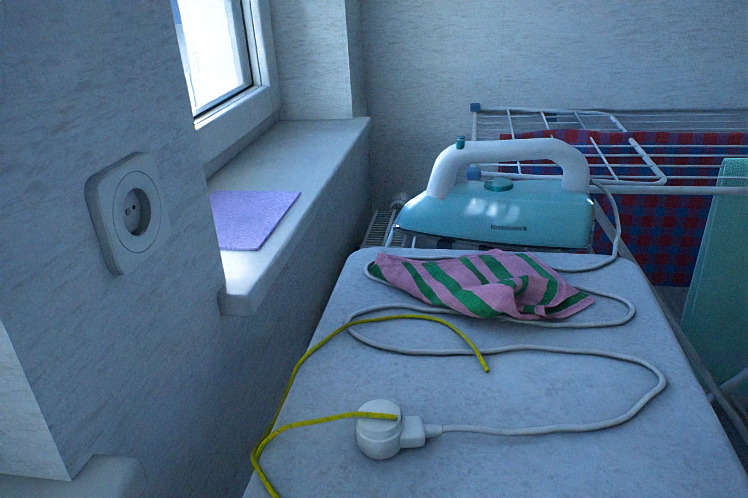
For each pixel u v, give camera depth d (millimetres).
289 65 1253
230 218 796
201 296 582
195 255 567
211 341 609
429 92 1406
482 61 1350
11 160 336
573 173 746
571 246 753
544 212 747
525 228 758
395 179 1530
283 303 843
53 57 367
